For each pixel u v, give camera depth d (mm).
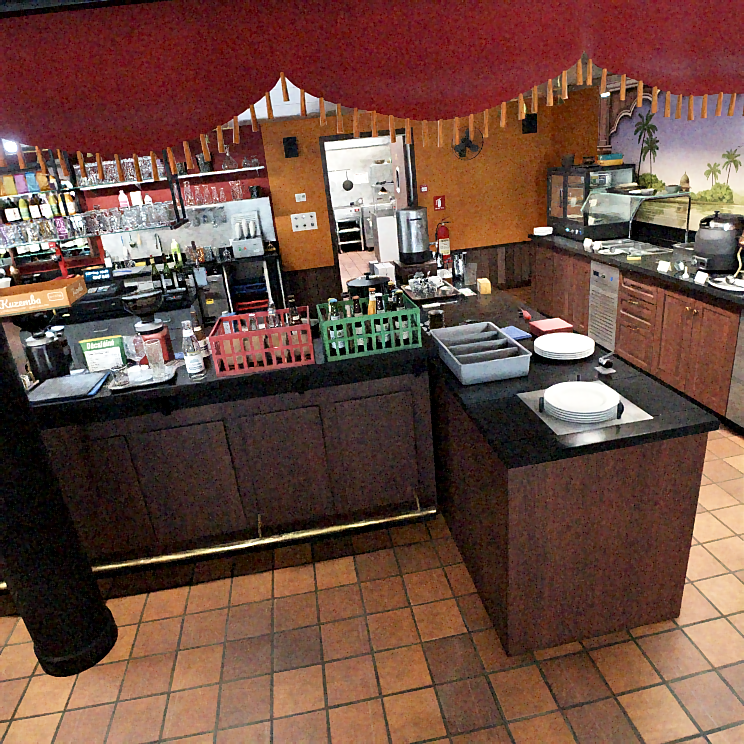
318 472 2666
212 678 2140
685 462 1896
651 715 1819
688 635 2096
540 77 946
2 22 804
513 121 6570
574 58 948
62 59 831
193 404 2454
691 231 4532
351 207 11012
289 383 2492
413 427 2662
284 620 2389
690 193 4501
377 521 2659
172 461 2524
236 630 2360
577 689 1941
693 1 946
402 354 2282
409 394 2596
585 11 930
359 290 2609
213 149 6160
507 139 6634
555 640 2108
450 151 6580
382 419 2620
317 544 2848
